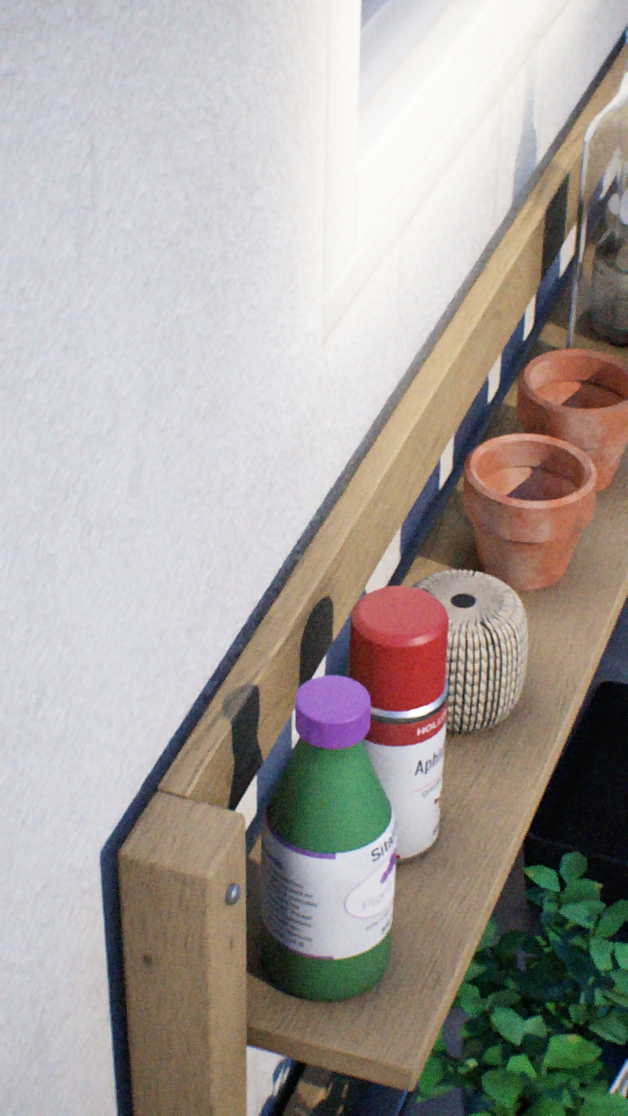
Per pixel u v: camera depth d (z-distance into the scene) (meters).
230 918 1.032
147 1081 1.086
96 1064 1.070
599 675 1.926
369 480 1.233
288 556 1.192
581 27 1.607
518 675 1.270
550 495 1.409
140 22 0.846
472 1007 1.351
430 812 1.185
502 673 1.256
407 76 1.254
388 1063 1.086
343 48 1.090
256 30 0.968
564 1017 1.374
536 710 1.300
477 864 1.198
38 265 0.809
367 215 1.192
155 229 0.910
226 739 1.067
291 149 1.049
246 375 1.061
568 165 1.545
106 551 0.938
